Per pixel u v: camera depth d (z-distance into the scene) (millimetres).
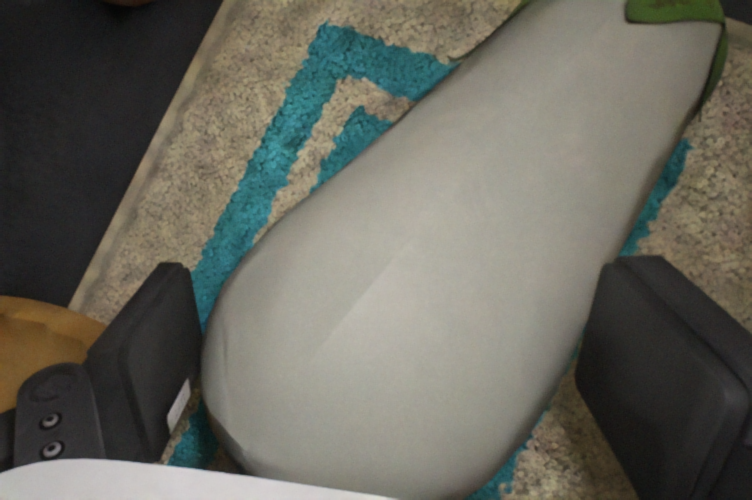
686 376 68
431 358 85
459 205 92
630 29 102
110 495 51
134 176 182
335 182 111
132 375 88
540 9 115
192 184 177
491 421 88
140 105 190
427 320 85
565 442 143
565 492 142
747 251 138
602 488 140
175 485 51
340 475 91
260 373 96
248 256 117
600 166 95
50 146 197
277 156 171
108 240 182
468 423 86
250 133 174
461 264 87
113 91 193
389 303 87
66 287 189
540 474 144
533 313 88
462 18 162
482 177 93
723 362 64
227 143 175
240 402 99
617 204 97
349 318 88
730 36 145
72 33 200
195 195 176
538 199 92
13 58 205
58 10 202
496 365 86
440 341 85
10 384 151
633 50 100
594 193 94
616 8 105
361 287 89
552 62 102
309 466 93
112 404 85
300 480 95
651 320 76
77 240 190
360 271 90
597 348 93
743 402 60
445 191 93
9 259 196
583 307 96
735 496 61
